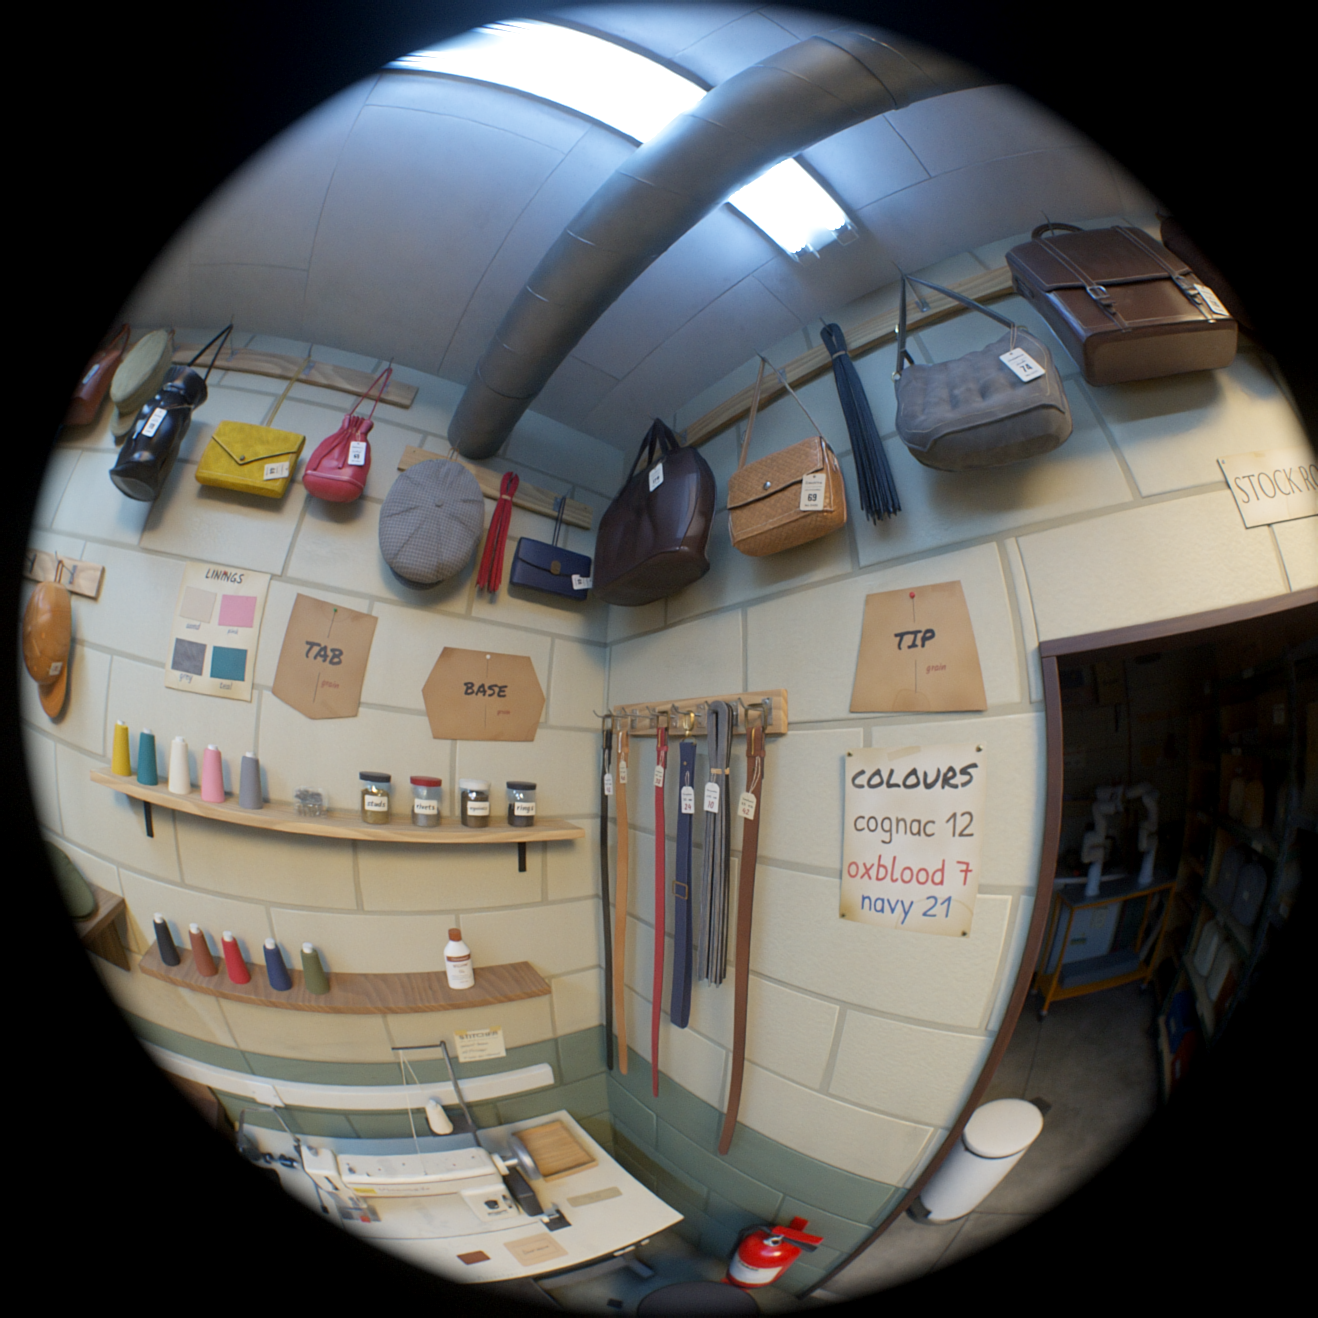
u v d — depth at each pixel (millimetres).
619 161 327
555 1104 684
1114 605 294
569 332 561
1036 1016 1246
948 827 417
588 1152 499
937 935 388
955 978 346
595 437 1154
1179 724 1505
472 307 625
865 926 468
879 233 430
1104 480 296
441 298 575
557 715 977
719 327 748
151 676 316
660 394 978
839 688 581
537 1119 616
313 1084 283
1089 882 1423
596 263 416
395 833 576
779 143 205
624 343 798
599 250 393
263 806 457
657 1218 281
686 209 330
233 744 456
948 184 256
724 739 652
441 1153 274
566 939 875
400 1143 322
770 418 766
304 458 587
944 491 483
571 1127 610
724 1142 434
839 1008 451
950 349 462
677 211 332
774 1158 383
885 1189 202
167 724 339
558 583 950
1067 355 303
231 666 469
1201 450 159
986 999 302
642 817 874
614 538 826
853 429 538
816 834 565
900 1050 354
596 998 883
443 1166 238
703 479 709
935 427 376
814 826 570
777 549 630
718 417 866
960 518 464
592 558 1106
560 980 833
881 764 503
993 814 382
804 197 353
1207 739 1017
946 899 394
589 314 531
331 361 598
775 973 549
